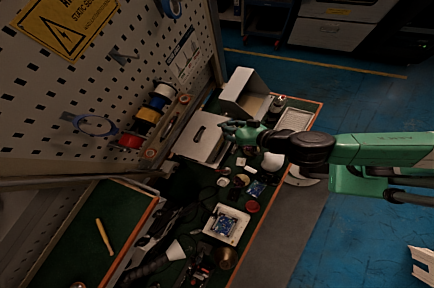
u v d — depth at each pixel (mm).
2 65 211
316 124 1586
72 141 341
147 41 380
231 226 707
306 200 1434
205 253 752
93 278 400
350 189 632
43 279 420
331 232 1350
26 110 253
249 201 764
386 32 1308
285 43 1867
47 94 266
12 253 391
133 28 337
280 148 300
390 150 205
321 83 1680
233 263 653
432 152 191
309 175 1334
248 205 785
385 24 1321
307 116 818
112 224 426
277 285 1317
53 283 413
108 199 446
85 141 367
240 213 734
